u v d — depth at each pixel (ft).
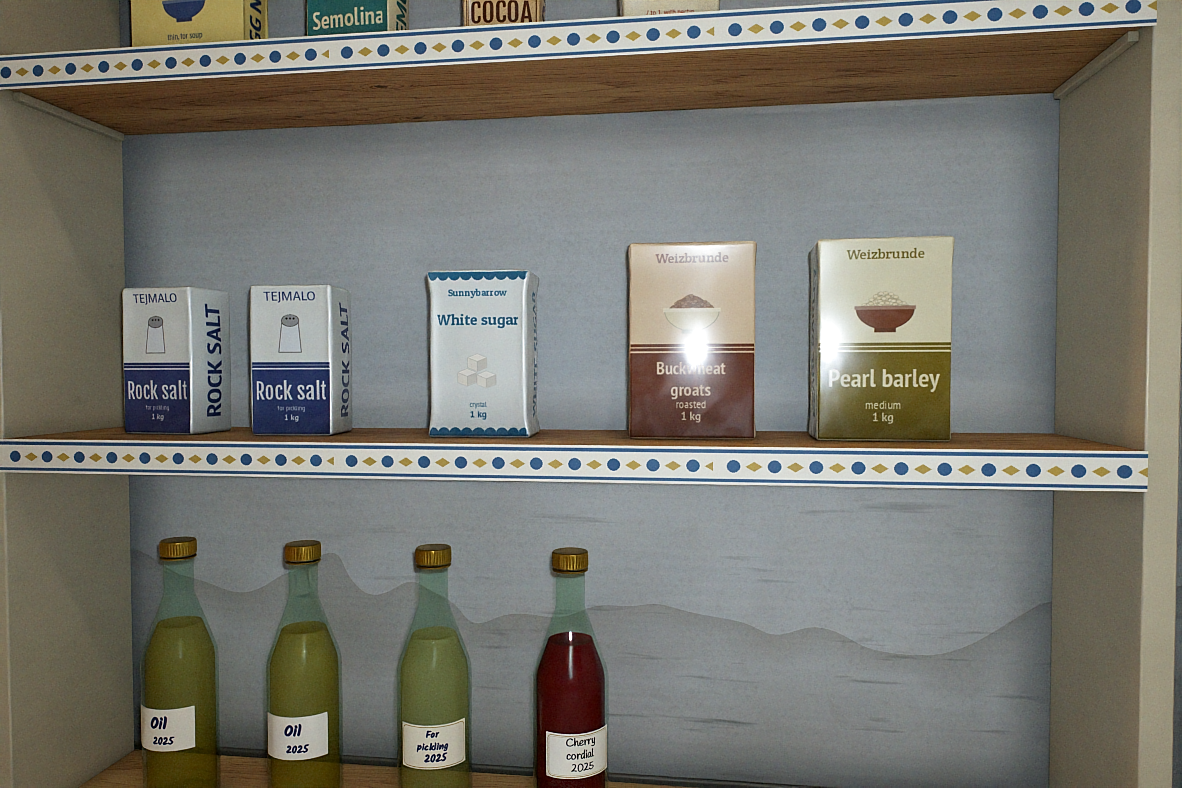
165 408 2.642
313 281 3.011
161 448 2.431
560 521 2.912
